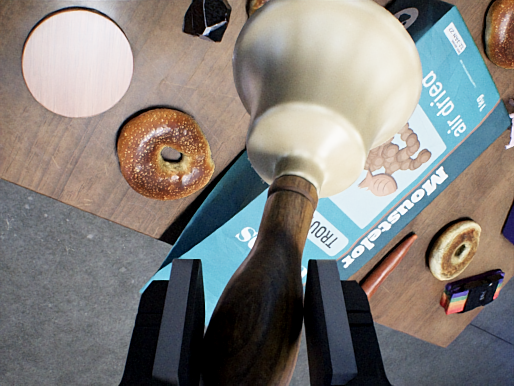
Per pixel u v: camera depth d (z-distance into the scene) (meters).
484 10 0.537
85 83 0.415
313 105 0.157
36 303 1.363
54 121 0.434
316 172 0.161
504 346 2.741
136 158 0.458
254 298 0.125
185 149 0.479
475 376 2.823
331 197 0.501
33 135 0.433
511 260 0.882
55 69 0.397
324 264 0.120
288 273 0.134
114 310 1.492
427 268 0.791
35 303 1.362
